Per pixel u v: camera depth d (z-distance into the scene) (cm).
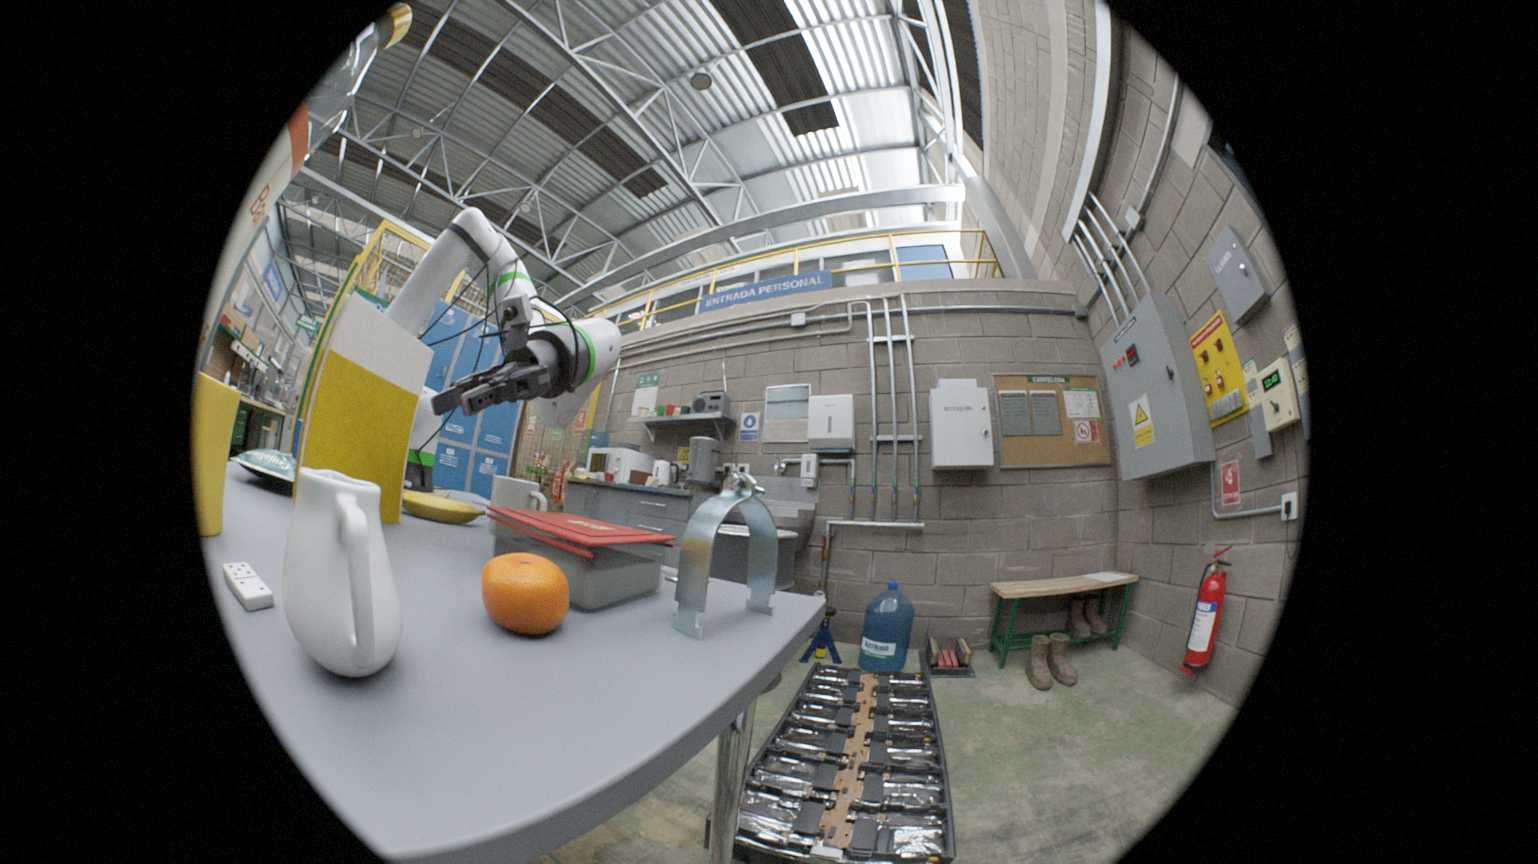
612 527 30.0
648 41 215.8
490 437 168.6
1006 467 150.3
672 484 198.3
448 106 176.5
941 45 116.4
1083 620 90.6
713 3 153.5
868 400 200.5
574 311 1071.5
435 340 127.0
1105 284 100.5
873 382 195.2
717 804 22.3
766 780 46.8
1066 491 129.2
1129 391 83.7
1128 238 62.6
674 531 174.2
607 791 5.2
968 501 158.7
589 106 331.3
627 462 229.9
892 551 172.7
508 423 181.5
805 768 51.4
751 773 49.5
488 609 12.9
